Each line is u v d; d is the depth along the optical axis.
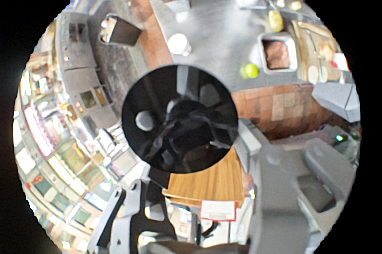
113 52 1.062
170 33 0.285
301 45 0.124
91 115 1.191
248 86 0.331
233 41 0.251
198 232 0.392
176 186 0.553
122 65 1.182
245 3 0.124
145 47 0.967
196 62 0.339
